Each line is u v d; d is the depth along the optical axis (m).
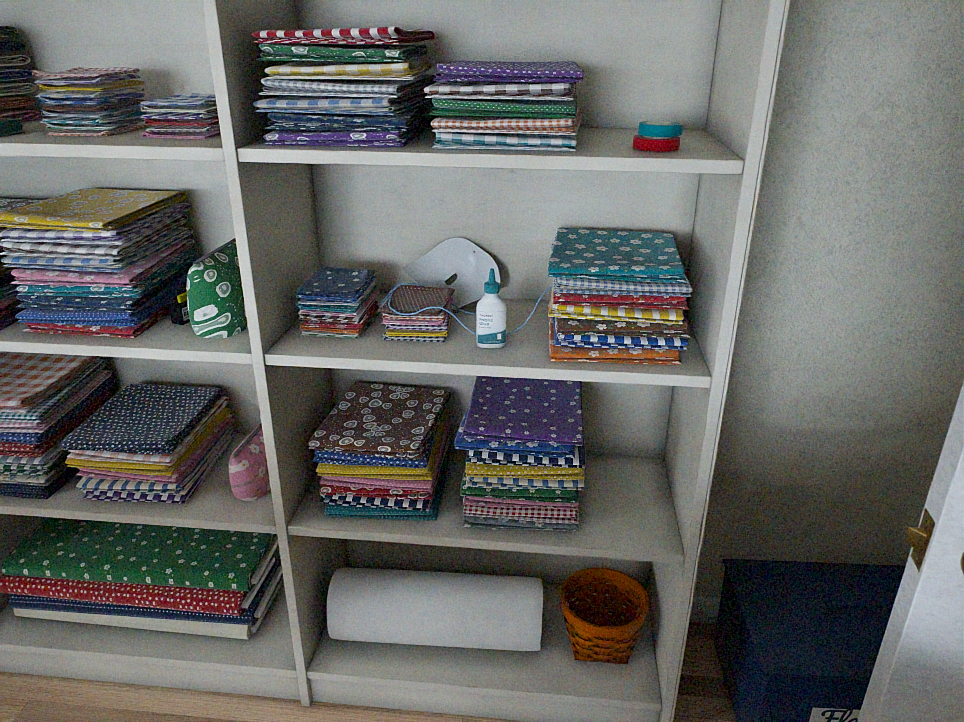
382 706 1.596
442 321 1.295
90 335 1.319
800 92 1.314
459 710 1.576
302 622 1.520
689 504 1.313
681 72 1.299
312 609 1.582
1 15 1.380
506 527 1.395
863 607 1.507
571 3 1.271
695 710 1.598
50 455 1.461
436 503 1.457
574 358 1.231
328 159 1.097
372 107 1.100
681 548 1.350
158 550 1.649
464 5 1.290
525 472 1.329
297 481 1.447
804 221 1.407
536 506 1.376
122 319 1.303
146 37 1.369
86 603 1.629
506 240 1.460
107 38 1.377
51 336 1.314
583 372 1.200
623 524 1.413
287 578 1.449
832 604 1.509
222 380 1.666
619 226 1.425
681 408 1.443
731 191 1.108
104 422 1.491
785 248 1.433
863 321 1.477
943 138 1.321
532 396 1.453
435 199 1.440
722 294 1.134
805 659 1.414
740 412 1.590
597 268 1.163
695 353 1.264
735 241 1.080
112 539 1.685
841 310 1.473
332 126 1.127
